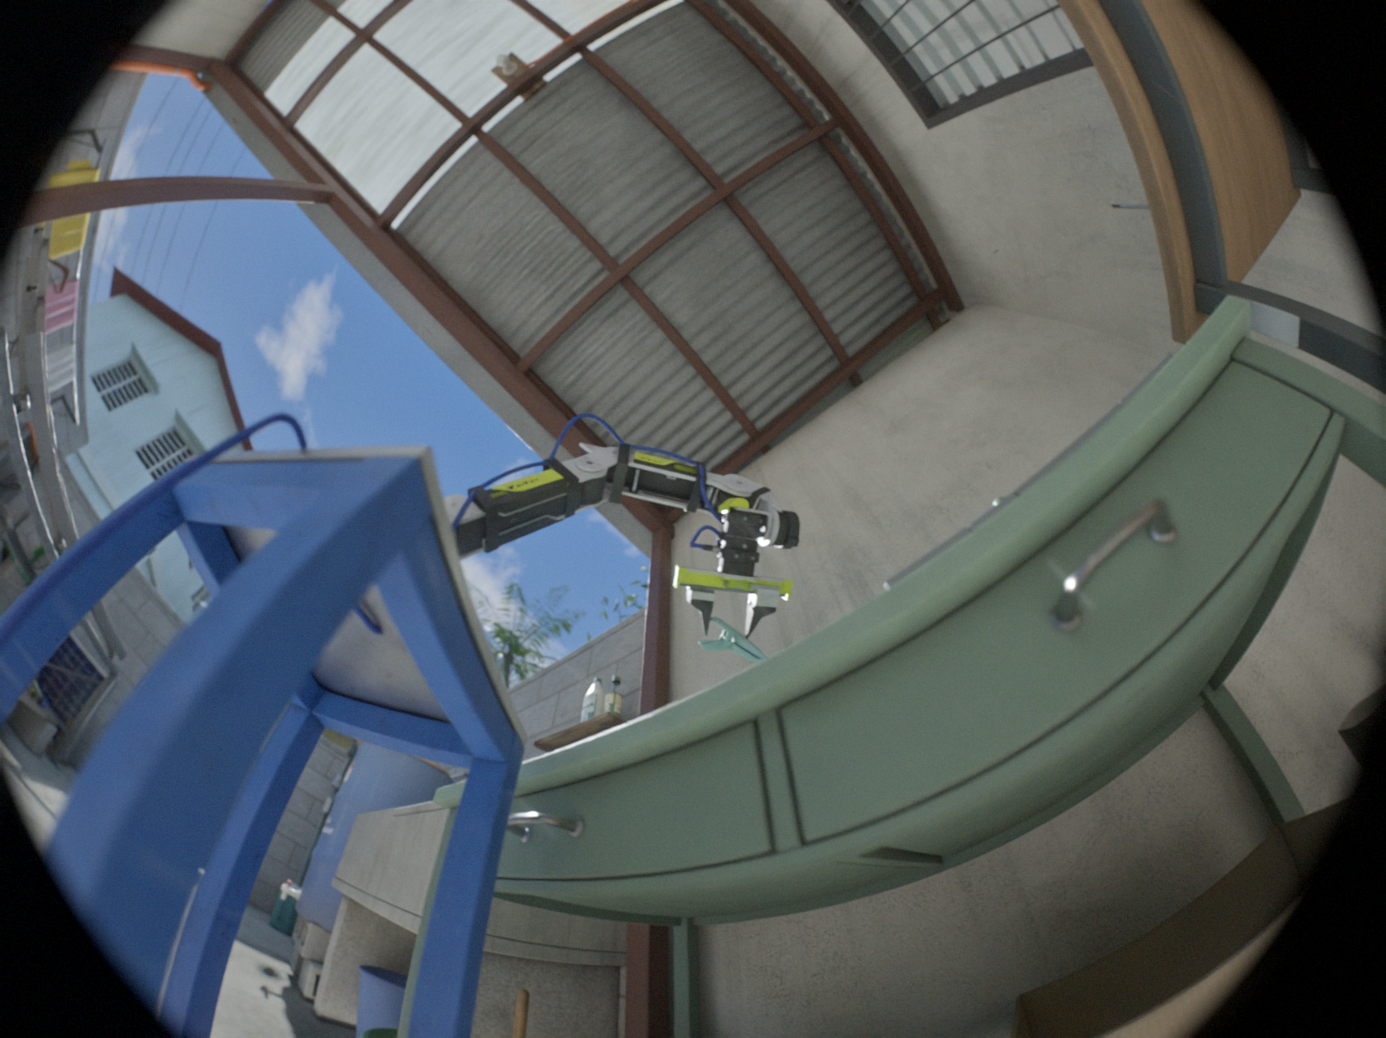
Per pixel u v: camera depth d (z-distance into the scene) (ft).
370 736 1.067
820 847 0.635
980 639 0.707
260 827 0.633
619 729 1.160
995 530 0.750
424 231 4.625
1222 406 0.416
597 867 0.901
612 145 4.508
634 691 4.645
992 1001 0.720
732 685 1.003
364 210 4.075
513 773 1.102
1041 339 3.538
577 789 1.198
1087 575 0.505
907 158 3.842
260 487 0.543
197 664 0.216
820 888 1.325
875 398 5.361
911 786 0.606
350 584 0.473
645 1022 1.379
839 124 4.208
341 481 0.558
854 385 6.575
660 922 1.902
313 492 0.554
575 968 1.814
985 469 3.225
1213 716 0.765
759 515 2.005
